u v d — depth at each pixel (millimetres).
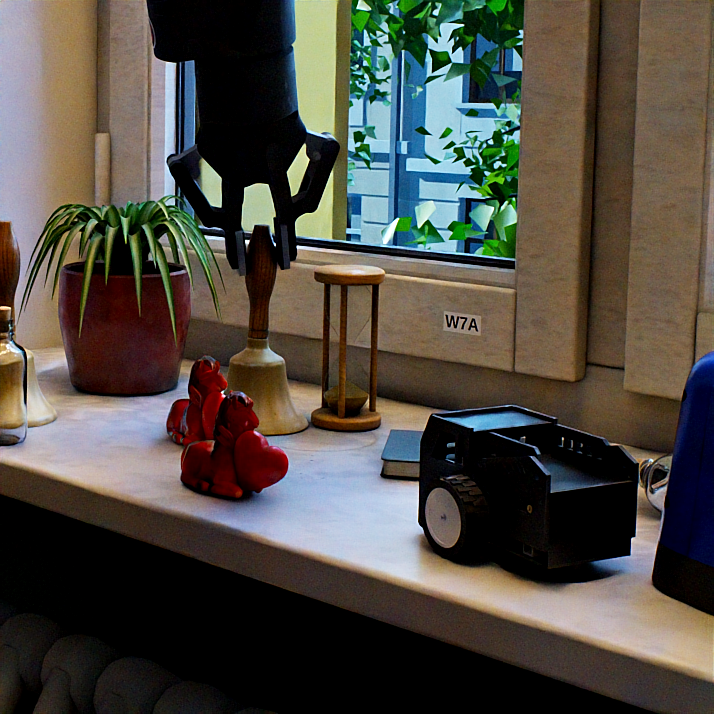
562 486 801
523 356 1152
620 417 1119
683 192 1047
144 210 1269
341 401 1148
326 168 1114
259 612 1079
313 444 1108
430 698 971
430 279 1215
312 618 1041
